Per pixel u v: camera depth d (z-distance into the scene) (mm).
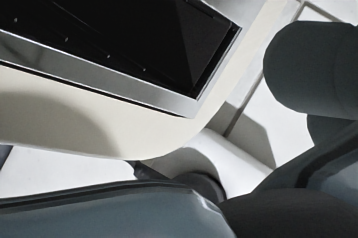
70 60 257
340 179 54
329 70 118
